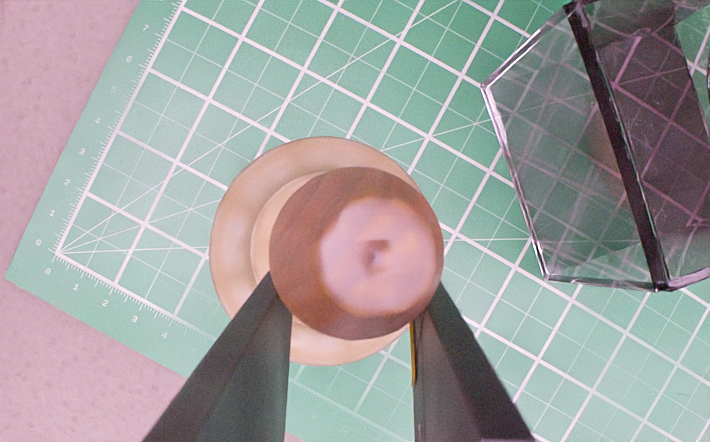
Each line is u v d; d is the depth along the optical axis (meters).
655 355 0.219
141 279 0.224
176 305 0.225
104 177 0.220
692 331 0.218
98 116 0.217
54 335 0.232
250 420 0.075
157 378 0.232
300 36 0.211
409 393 0.225
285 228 0.078
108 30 0.217
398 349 0.223
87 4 0.216
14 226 0.227
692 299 0.216
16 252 0.225
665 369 0.220
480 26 0.208
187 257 0.222
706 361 0.219
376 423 0.227
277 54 0.212
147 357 0.231
